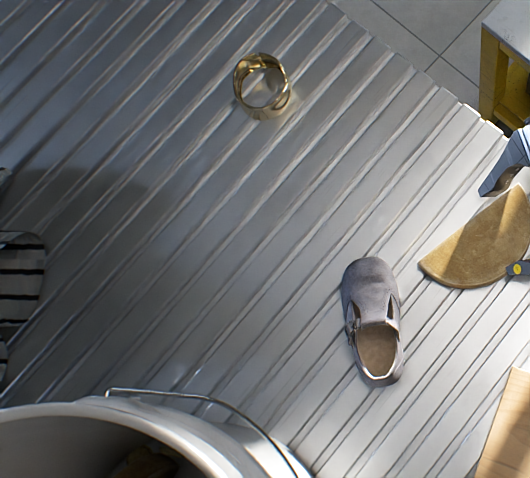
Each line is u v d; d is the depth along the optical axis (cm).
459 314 95.7
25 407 56.8
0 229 97.0
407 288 96.1
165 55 102.3
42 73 100.3
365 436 92.4
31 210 96.7
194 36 102.0
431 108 101.0
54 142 98.5
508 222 95.3
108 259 95.7
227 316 94.7
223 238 96.8
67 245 97.1
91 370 92.9
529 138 92.2
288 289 95.6
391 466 91.8
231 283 96.8
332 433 92.3
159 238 96.4
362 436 92.4
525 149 92.3
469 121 100.8
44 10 102.1
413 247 98.4
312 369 94.9
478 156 99.9
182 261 95.9
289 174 98.8
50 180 98.7
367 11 179.6
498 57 137.5
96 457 83.3
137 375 93.0
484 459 91.9
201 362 94.7
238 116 100.0
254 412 92.5
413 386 93.7
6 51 100.8
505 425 92.8
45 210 96.7
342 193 99.3
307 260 96.5
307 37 102.5
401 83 102.9
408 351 95.7
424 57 177.8
